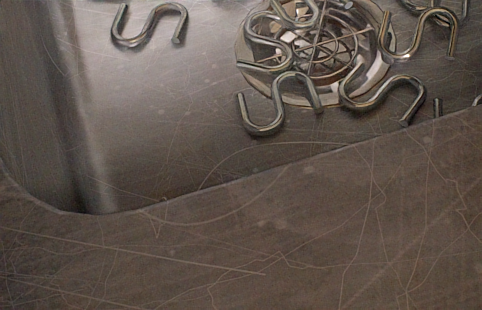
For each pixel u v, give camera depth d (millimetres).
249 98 569
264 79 577
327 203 291
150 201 528
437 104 543
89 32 617
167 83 583
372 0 610
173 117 565
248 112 557
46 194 400
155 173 540
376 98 550
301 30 590
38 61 523
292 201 293
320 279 274
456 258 274
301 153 539
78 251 289
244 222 290
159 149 551
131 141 557
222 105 567
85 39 614
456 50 575
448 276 270
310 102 561
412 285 270
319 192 294
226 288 276
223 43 599
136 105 574
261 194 295
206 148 548
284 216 289
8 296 281
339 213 288
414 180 292
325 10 620
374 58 583
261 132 545
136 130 562
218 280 278
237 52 592
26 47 485
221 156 543
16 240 294
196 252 285
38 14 599
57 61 586
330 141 542
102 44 609
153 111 570
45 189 402
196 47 600
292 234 285
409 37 586
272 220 289
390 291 269
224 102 569
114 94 581
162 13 622
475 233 278
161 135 557
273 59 601
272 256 281
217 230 289
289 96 566
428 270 272
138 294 278
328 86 582
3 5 440
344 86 558
